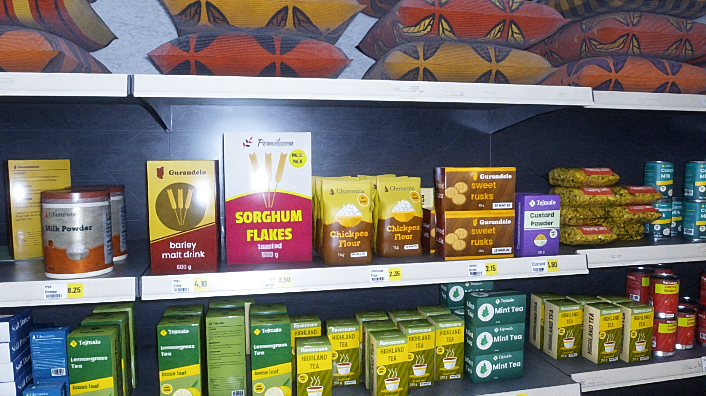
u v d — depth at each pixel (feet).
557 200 3.913
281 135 3.693
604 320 4.406
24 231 3.828
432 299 5.486
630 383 4.286
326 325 4.116
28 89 3.009
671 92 4.323
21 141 4.515
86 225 3.271
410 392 3.943
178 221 3.375
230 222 3.665
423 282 3.625
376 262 3.748
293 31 3.516
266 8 3.324
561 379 4.139
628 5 4.083
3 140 4.483
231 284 3.370
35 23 3.202
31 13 3.083
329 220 3.630
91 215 3.290
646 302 4.803
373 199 4.042
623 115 5.796
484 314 4.034
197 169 3.366
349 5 3.403
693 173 4.563
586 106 3.966
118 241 3.818
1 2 3.006
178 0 3.177
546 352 4.686
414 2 3.498
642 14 4.156
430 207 4.286
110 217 3.474
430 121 5.311
